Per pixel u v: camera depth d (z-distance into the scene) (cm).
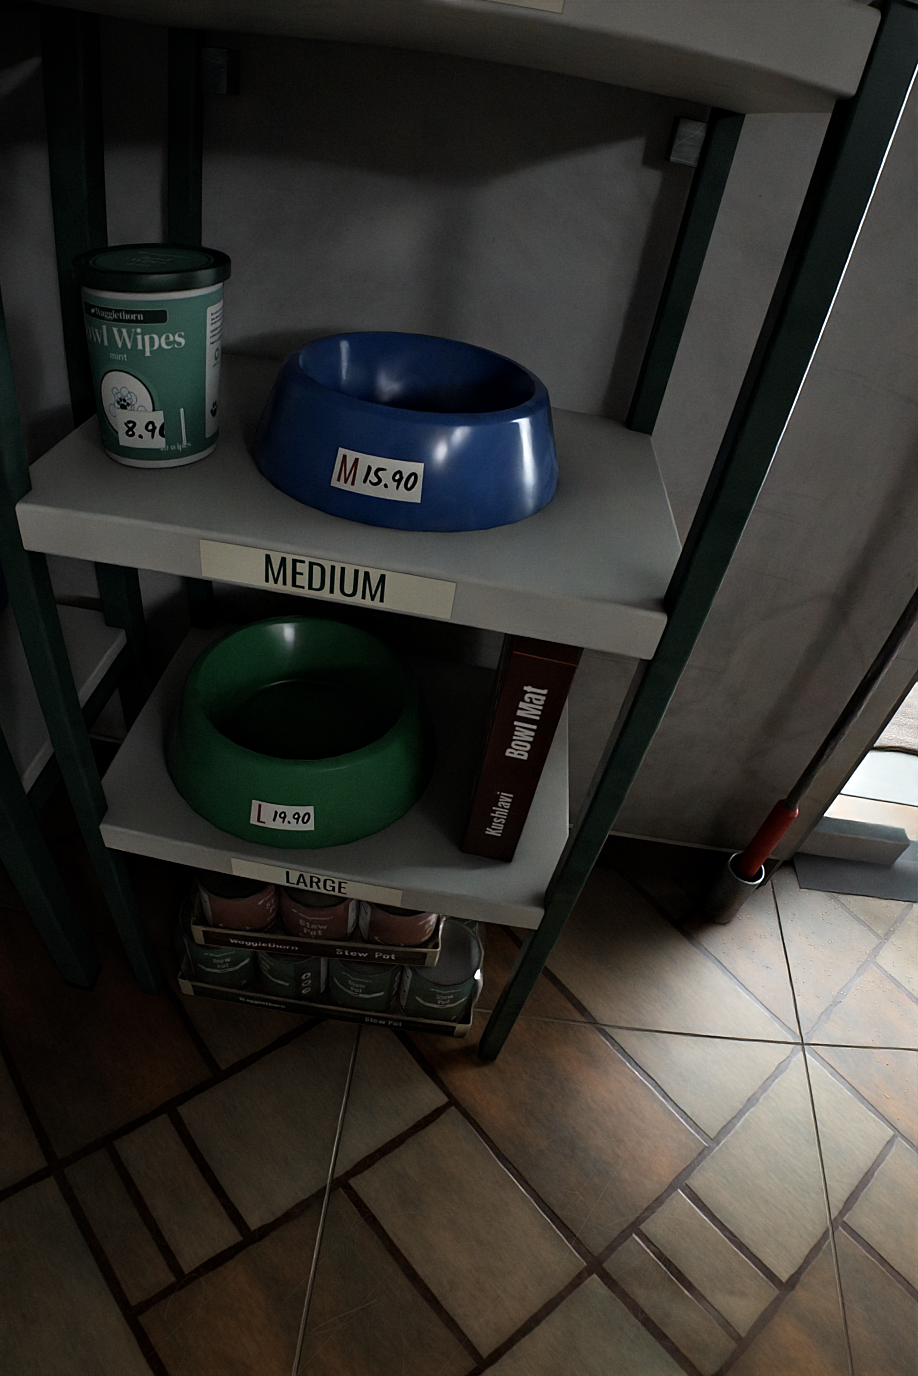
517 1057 74.6
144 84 44.0
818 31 20.1
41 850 58.0
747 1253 61.1
